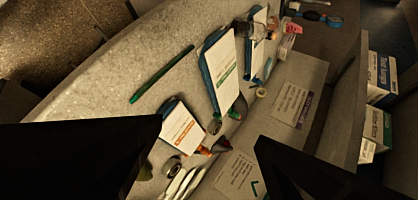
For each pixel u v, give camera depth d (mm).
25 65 493
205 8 211
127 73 157
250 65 424
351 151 297
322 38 931
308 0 536
